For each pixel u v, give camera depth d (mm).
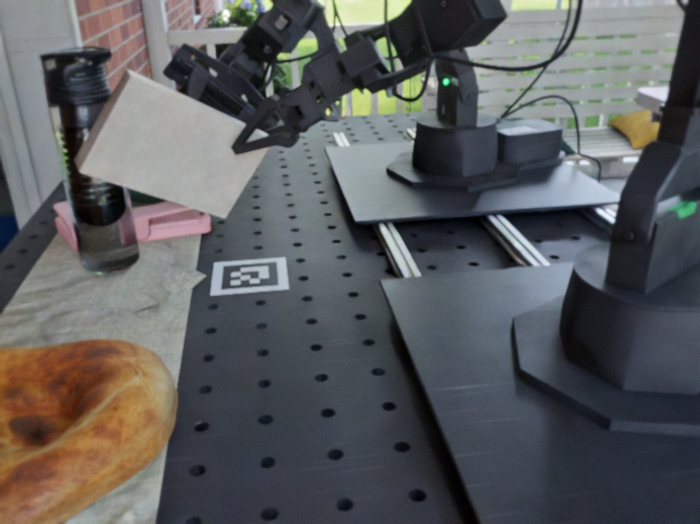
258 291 755
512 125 1103
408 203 931
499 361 567
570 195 943
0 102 1864
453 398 522
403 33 642
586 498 423
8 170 1949
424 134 1010
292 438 523
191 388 588
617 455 458
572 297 540
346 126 1470
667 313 481
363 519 446
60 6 1784
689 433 473
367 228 920
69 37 1819
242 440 523
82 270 817
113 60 2320
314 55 663
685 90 454
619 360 507
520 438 477
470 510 451
